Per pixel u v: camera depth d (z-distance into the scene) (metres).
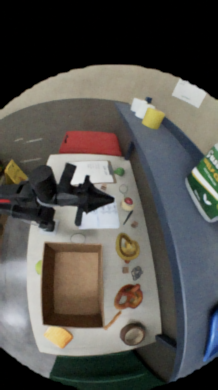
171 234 0.160
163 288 0.490
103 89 0.589
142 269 0.534
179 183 0.209
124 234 0.558
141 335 0.391
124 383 0.269
